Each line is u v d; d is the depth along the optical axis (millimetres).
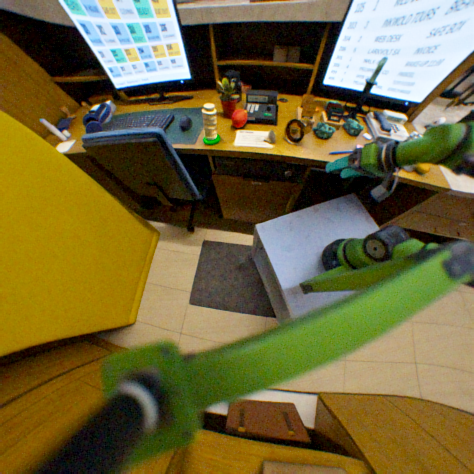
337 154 553
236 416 609
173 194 788
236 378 77
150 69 599
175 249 1229
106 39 509
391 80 503
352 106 710
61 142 705
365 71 499
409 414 590
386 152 250
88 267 659
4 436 333
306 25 550
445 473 420
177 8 431
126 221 892
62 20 540
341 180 1419
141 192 812
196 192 802
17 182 375
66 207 531
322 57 642
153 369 76
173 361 79
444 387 789
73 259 580
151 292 1104
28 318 417
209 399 73
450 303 978
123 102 829
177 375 76
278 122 638
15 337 395
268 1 432
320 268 552
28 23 678
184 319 1031
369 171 312
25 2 538
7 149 357
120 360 79
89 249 660
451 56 438
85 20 483
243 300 1066
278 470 373
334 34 559
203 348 960
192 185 740
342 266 465
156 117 661
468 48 428
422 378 812
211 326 1011
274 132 608
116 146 473
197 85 840
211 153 598
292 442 481
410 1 375
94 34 504
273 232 612
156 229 1236
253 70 761
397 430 502
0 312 367
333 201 662
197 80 843
